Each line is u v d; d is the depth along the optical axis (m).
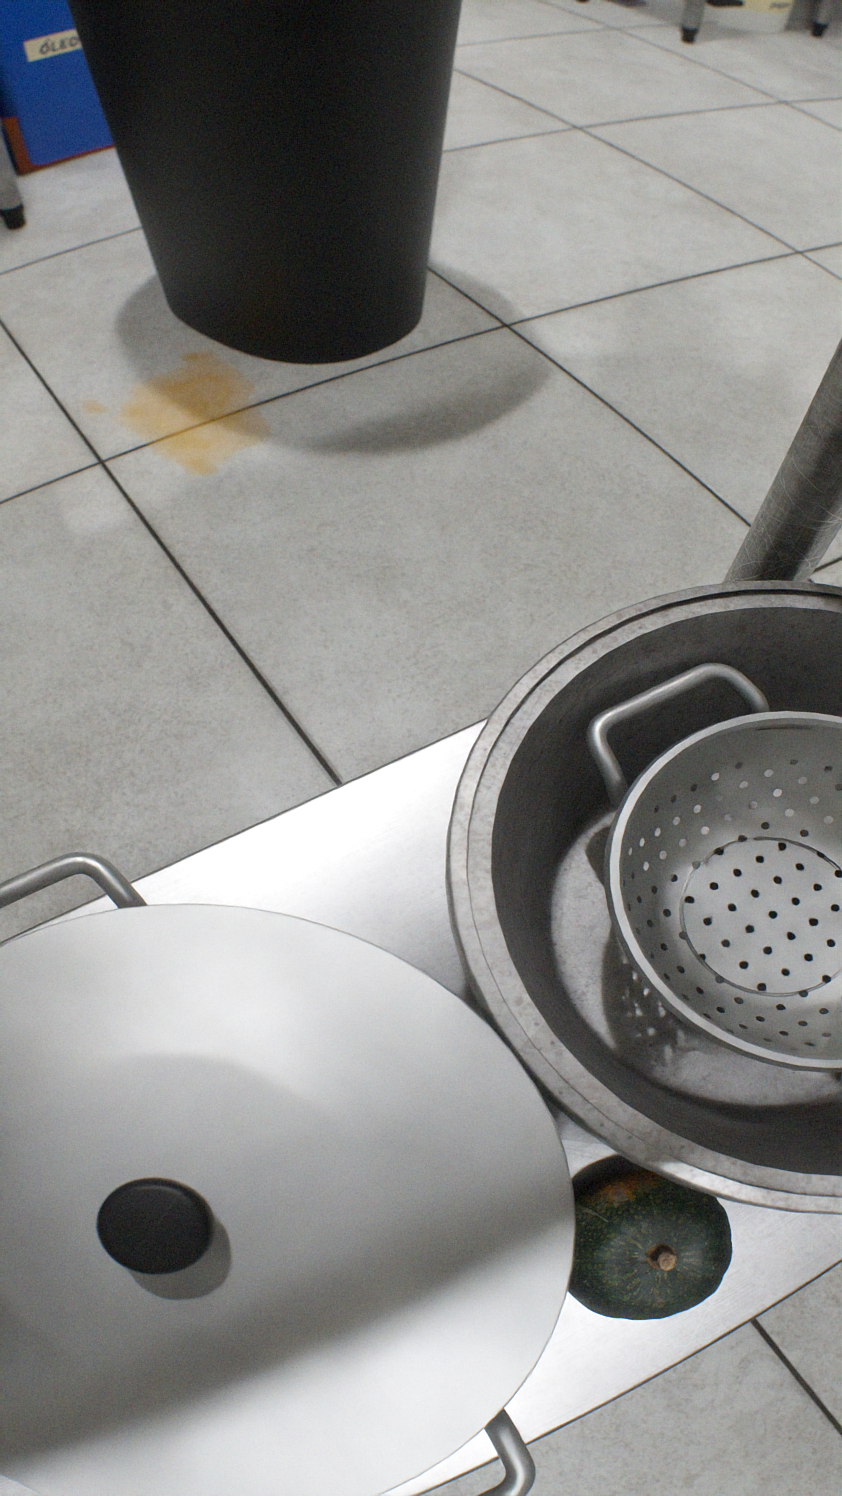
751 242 1.094
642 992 0.441
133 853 0.710
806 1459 0.498
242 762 0.744
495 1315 0.279
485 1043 0.324
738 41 1.508
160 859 0.708
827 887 0.447
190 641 0.796
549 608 0.810
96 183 1.176
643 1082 0.408
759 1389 0.525
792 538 0.426
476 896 0.357
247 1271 0.280
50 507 0.870
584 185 1.155
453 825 0.368
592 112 1.284
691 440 0.908
